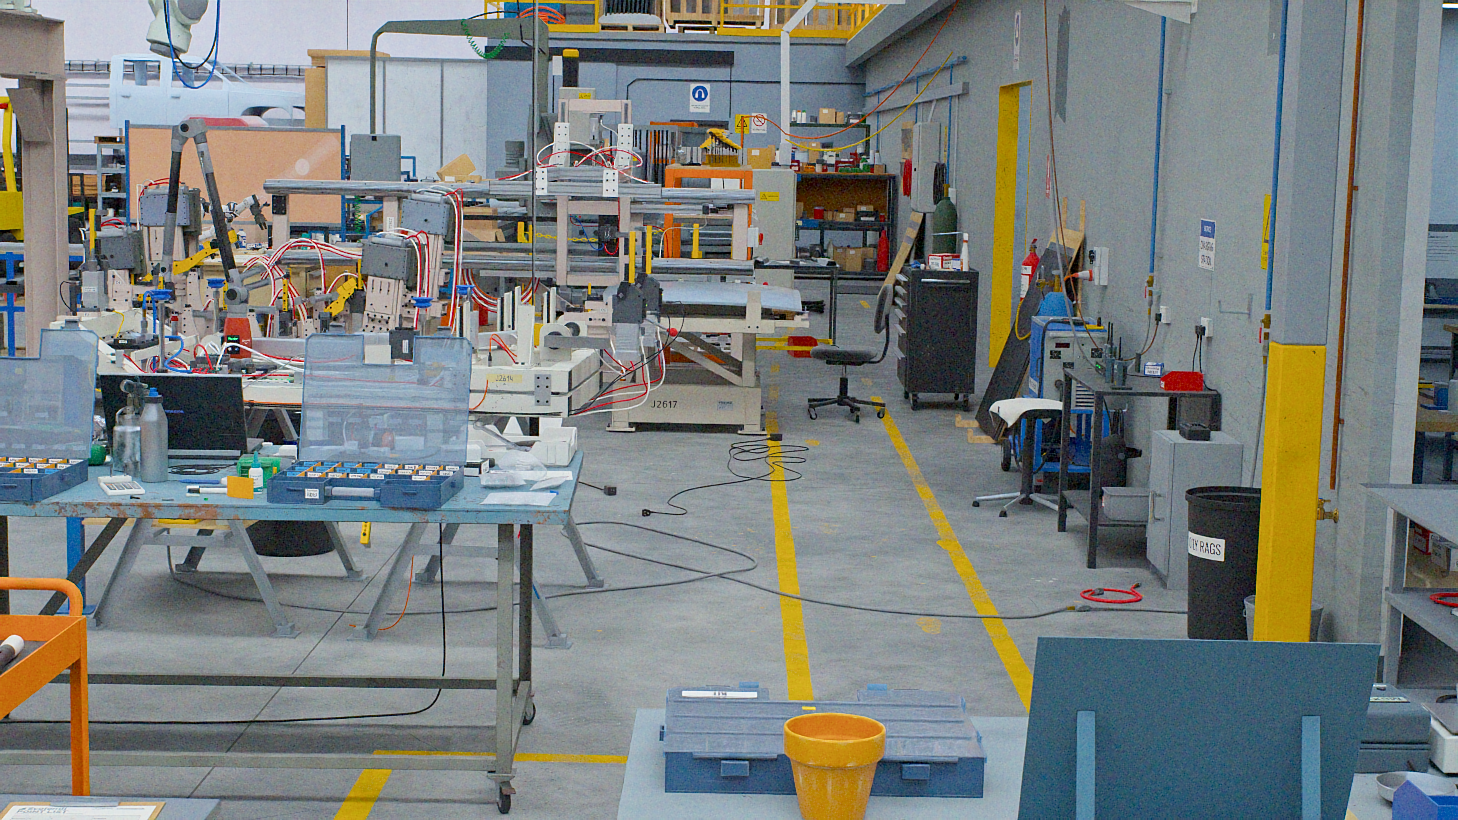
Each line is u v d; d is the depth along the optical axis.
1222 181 9.121
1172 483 8.672
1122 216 11.484
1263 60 8.450
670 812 2.934
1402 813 2.925
